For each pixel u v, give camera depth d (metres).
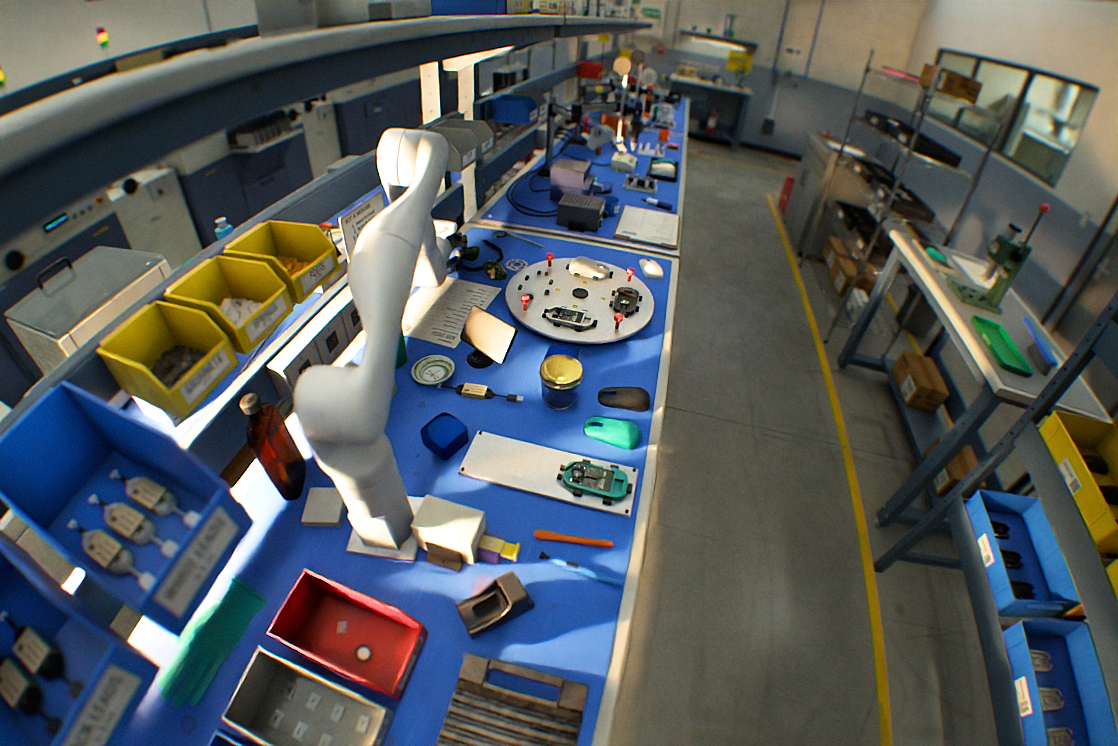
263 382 0.763
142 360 0.488
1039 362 1.200
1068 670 0.763
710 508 1.808
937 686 1.234
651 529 1.731
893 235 1.940
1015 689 0.757
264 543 0.687
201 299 0.568
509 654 0.604
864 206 3.114
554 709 0.526
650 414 0.959
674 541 1.696
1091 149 1.932
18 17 1.446
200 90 0.275
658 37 5.360
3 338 1.550
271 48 0.308
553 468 0.837
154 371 0.483
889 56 4.683
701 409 2.213
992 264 1.400
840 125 5.527
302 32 0.386
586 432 0.908
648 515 0.788
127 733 0.430
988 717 1.118
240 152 2.804
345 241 0.931
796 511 1.803
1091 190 1.971
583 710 0.525
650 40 5.533
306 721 0.500
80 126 0.184
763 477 1.929
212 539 0.367
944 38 3.720
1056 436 0.857
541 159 2.164
